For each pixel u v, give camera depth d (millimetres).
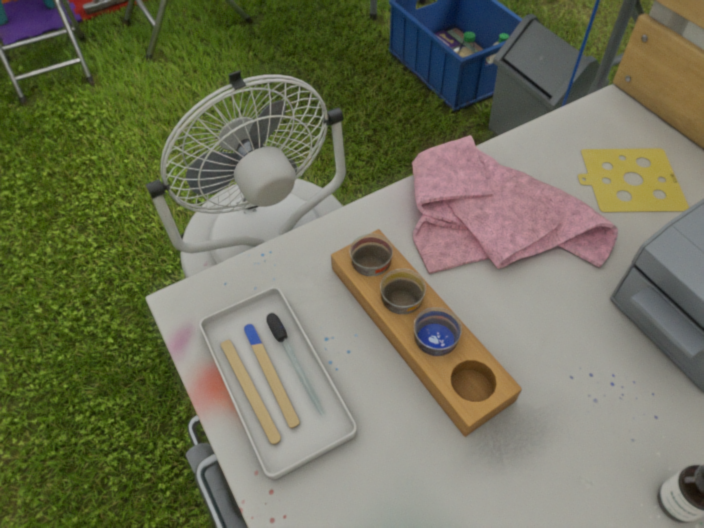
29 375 1374
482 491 475
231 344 554
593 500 469
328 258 618
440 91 1907
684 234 493
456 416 495
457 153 660
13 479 1217
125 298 1504
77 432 1296
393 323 540
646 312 503
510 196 632
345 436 491
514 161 696
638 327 561
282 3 2279
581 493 472
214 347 556
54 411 1315
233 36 2173
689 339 485
